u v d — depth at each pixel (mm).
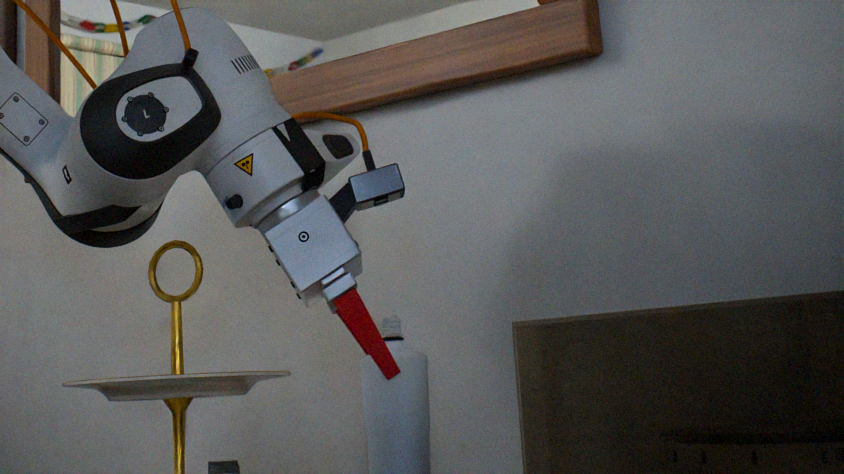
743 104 1155
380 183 1195
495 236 1298
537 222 1270
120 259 1645
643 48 1225
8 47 1835
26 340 1739
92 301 1667
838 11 1114
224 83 1198
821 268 1091
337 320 1409
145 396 1065
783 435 682
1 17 1844
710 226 1158
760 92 1147
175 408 1104
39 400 1704
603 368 1203
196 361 1534
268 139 1186
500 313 1281
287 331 1452
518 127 1300
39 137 1247
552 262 1253
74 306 1688
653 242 1190
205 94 1178
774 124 1134
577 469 1205
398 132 1394
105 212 1186
